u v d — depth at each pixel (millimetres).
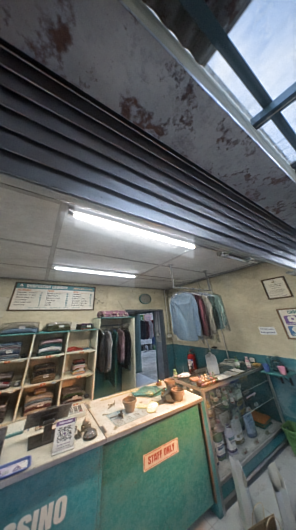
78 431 1059
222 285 2996
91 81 296
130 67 282
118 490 983
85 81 295
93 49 261
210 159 452
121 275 2640
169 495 1098
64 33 246
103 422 1170
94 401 1492
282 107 685
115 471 1011
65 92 315
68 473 896
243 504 1092
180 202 421
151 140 409
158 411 1277
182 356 3428
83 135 315
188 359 3075
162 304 4056
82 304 3069
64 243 1626
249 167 482
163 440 1216
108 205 306
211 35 540
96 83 298
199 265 2502
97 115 340
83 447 945
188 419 1377
